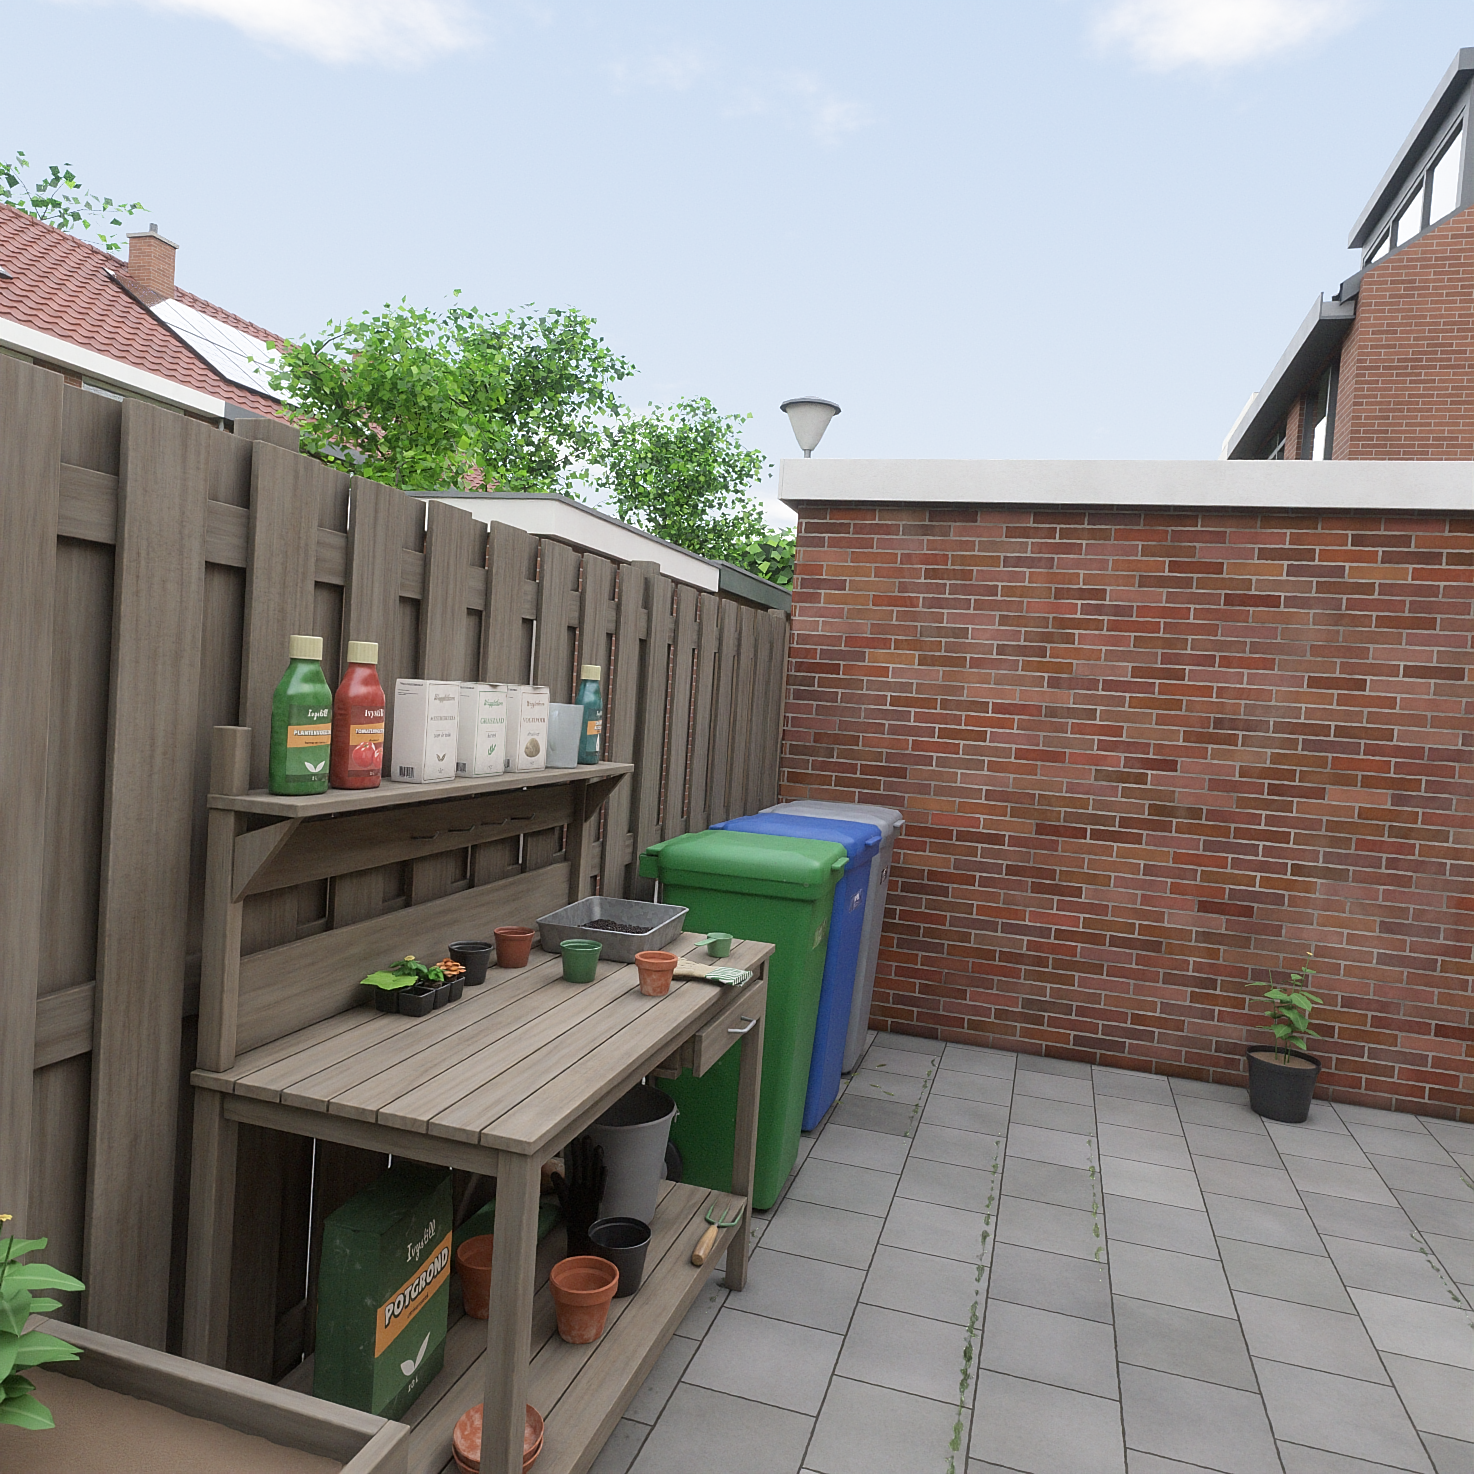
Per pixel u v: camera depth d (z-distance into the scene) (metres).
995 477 4.511
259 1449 1.212
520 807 2.466
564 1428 1.760
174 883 1.546
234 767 1.563
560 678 2.683
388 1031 1.815
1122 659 4.456
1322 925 4.260
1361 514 4.196
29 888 1.326
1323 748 4.248
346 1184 1.994
